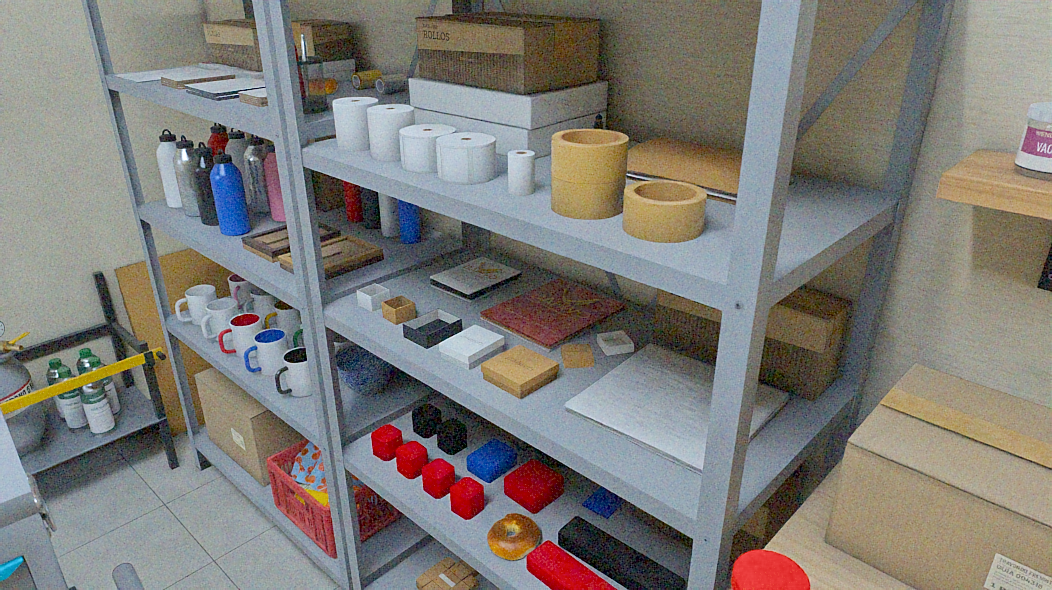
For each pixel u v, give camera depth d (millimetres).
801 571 746
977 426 858
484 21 1209
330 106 1467
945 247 1014
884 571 864
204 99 1541
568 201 934
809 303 1108
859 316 1127
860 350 1143
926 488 795
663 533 1351
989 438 837
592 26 1234
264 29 1222
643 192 919
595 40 1250
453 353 1217
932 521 802
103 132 2191
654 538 1340
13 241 2103
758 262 715
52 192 2139
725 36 1138
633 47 1260
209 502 2226
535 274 1567
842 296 1140
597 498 1429
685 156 1060
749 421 820
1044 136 797
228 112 1419
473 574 1799
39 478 2330
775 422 1075
